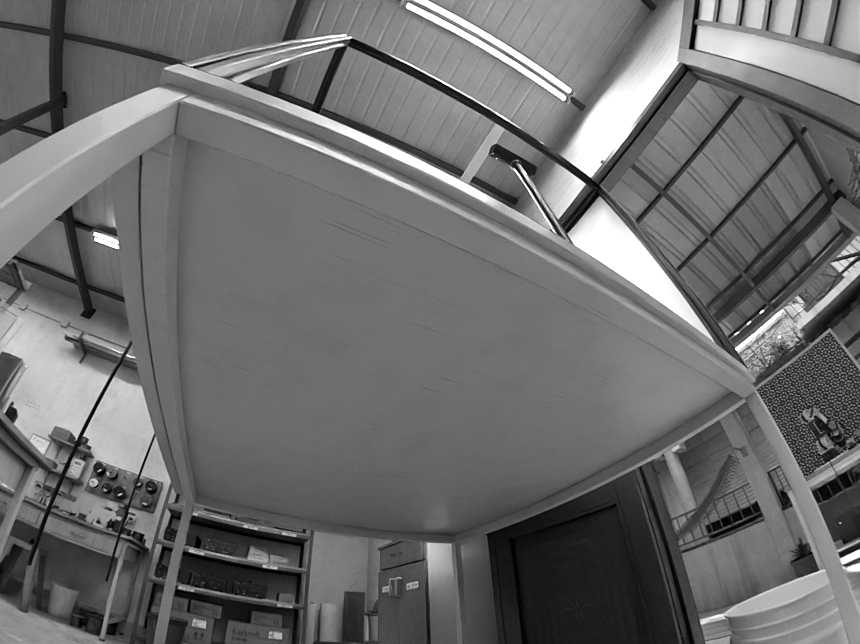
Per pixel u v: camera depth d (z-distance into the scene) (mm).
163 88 211
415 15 1694
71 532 1512
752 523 2078
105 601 1671
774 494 1990
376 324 433
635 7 1576
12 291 2605
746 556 2002
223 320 419
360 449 687
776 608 376
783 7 634
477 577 1461
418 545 1511
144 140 190
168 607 715
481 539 1616
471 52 1860
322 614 2352
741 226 2480
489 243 320
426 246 356
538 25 1725
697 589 2244
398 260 367
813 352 1837
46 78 1516
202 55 1715
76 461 2104
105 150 152
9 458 683
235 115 232
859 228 1743
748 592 1833
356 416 590
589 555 1032
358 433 636
